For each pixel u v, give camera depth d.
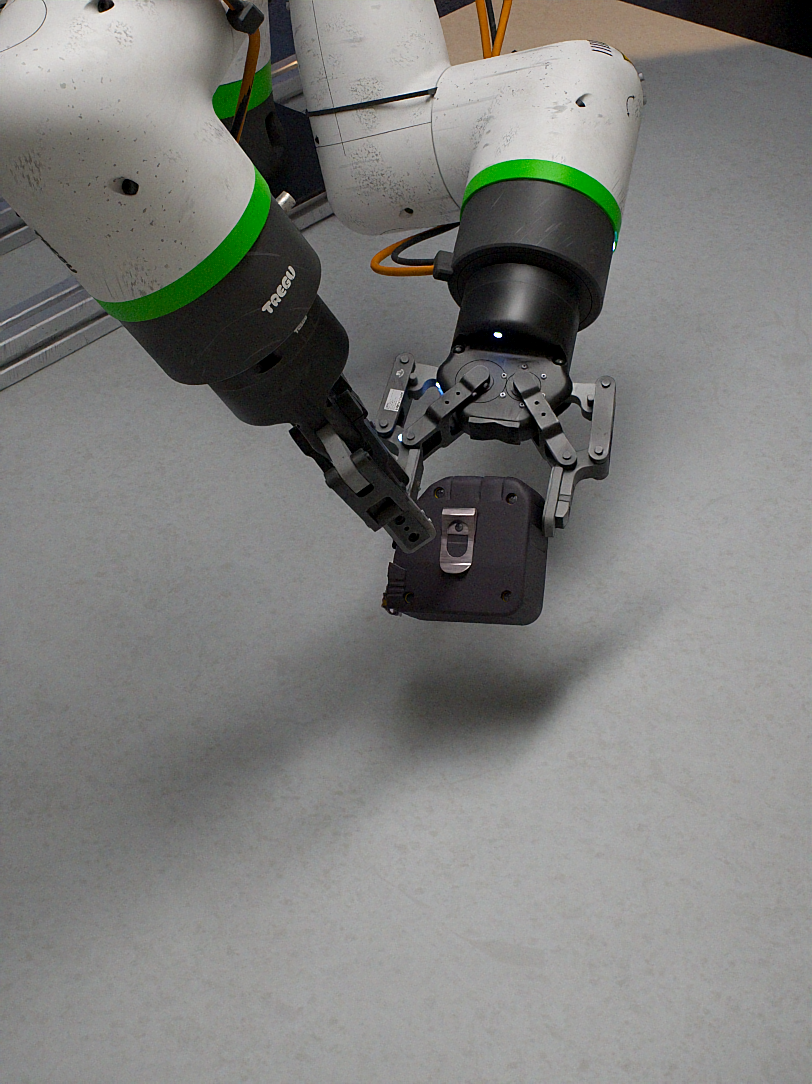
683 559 1.244
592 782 1.079
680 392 1.407
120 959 0.980
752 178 1.688
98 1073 0.923
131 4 0.823
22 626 1.198
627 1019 0.944
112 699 1.141
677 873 1.022
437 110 1.199
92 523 1.285
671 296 1.522
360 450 0.939
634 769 1.087
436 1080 0.917
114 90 0.807
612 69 1.175
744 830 1.047
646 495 1.303
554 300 1.106
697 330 1.479
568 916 0.999
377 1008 0.952
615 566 1.239
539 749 1.101
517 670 1.158
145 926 0.997
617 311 1.504
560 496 1.065
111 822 1.059
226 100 1.540
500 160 1.141
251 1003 0.956
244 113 0.968
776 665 1.158
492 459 1.340
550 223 1.111
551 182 1.125
